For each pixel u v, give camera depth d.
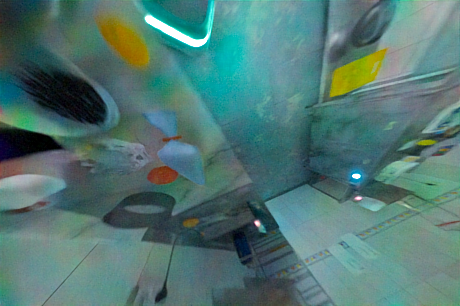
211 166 0.378
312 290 1.145
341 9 0.676
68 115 0.187
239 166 0.419
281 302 0.459
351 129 0.970
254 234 0.782
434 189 1.146
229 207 0.598
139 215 0.410
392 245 1.219
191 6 0.479
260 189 2.109
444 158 0.974
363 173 1.127
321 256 1.341
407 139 0.741
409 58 0.828
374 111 0.778
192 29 0.520
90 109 0.198
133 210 0.386
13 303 0.209
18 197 0.206
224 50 0.762
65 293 0.257
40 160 0.230
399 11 0.755
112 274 0.336
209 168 0.381
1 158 0.151
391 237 1.274
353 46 0.787
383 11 0.695
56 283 0.256
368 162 1.021
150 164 0.307
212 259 0.760
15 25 0.138
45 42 0.151
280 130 1.351
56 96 0.172
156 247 0.495
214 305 0.551
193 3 0.476
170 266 0.495
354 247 1.307
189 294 0.489
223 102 0.966
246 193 0.559
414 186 1.268
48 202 0.289
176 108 0.243
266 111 1.139
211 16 0.562
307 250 1.435
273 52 0.850
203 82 0.838
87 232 0.329
